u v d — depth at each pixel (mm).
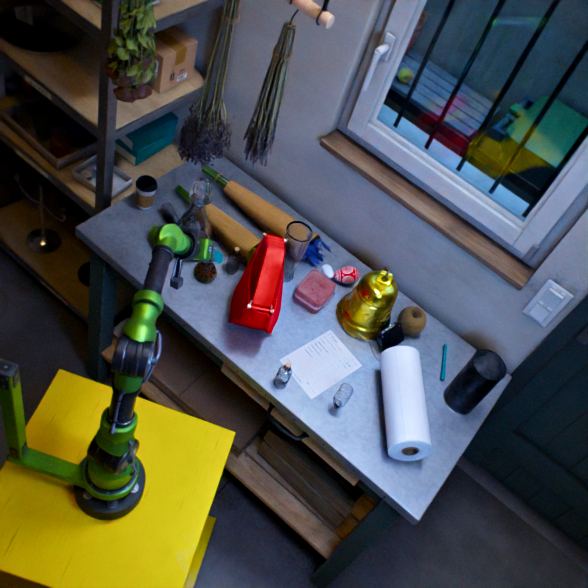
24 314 2771
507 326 2053
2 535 1537
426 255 2098
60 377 1806
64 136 2363
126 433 1402
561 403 2441
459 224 1996
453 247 2018
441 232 1977
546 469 2636
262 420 2441
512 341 2072
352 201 2165
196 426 1823
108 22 1662
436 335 2142
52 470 1565
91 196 2237
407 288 2221
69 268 2808
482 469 2890
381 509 1880
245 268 2104
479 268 2001
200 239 1575
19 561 1514
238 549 2424
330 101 2008
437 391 2009
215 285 2032
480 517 2755
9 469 1628
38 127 2356
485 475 2876
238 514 2500
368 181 2081
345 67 1913
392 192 2009
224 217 2106
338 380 1939
